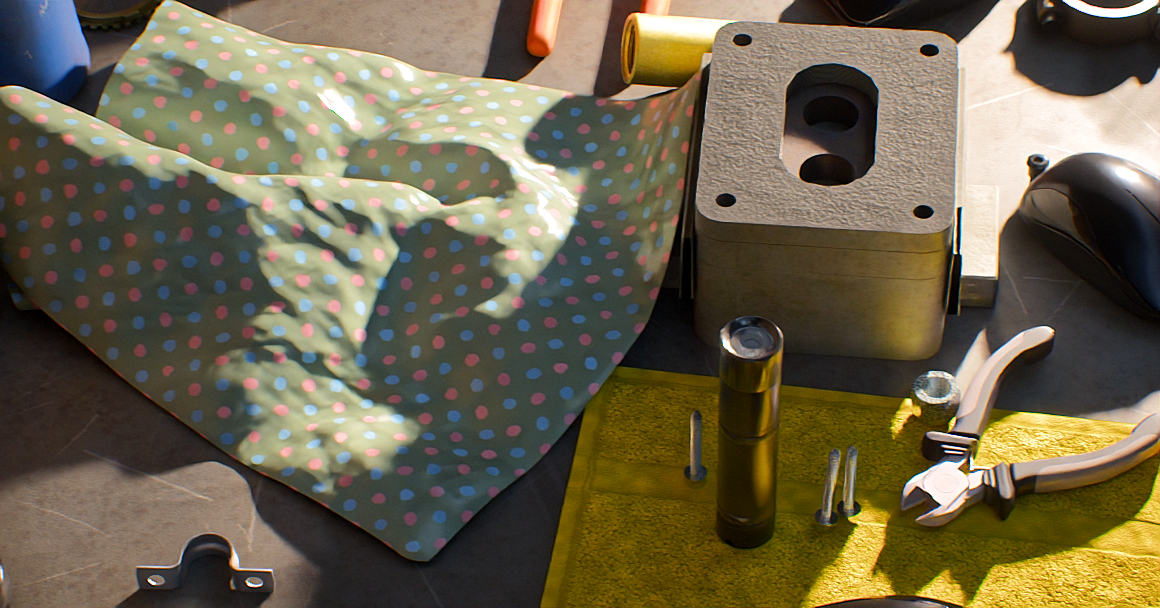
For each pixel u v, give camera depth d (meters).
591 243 1.384
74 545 1.283
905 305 1.322
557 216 1.382
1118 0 1.513
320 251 1.359
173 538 1.285
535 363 1.330
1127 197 1.362
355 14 1.516
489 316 1.343
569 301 1.353
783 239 1.300
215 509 1.295
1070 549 1.266
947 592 1.251
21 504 1.299
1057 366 1.343
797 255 1.307
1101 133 1.446
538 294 1.353
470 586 1.264
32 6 1.427
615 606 1.250
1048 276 1.382
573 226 1.386
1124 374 1.339
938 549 1.267
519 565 1.271
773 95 1.351
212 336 1.341
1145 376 1.338
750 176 1.315
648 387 1.333
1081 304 1.369
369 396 1.335
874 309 1.326
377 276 1.363
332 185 1.375
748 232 1.300
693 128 1.454
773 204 1.303
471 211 1.377
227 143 1.433
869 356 1.347
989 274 1.355
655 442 1.311
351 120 1.451
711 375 1.343
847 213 1.298
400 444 1.306
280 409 1.326
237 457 1.313
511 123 1.436
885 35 1.377
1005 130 1.449
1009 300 1.372
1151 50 1.487
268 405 1.326
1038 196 1.382
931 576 1.257
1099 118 1.454
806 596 1.251
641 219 1.385
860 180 1.312
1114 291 1.360
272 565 1.273
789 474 1.297
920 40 1.374
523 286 1.352
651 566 1.264
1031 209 1.383
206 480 1.306
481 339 1.339
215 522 1.290
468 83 1.467
